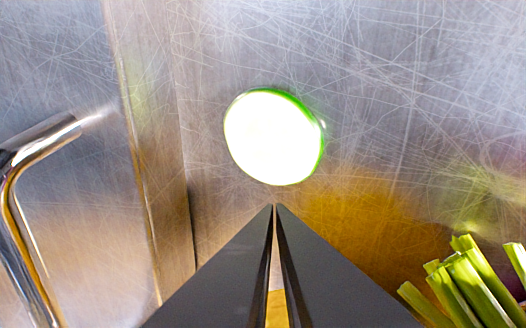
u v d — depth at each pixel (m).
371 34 0.131
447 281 0.126
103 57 0.138
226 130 0.171
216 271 0.086
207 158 0.191
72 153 0.175
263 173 0.174
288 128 0.157
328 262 0.088
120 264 0.208
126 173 0.166
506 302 0.124
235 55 0.156
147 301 0.217
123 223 0.187
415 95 0.135
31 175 0.199
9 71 0.164
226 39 0.154
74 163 0.178
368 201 0.165
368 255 0.181
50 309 0.173
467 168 0.141
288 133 0.158
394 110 0.141
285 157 0.165
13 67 0.161
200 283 0.082
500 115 0.127
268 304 0.158
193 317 0.072
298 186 0.177
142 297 0.217
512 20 0.113
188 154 0.195
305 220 0.186
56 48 0.146
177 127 0.183
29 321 0.315
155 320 0.072
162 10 0.154
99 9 0.129
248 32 0.149
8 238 0.146
